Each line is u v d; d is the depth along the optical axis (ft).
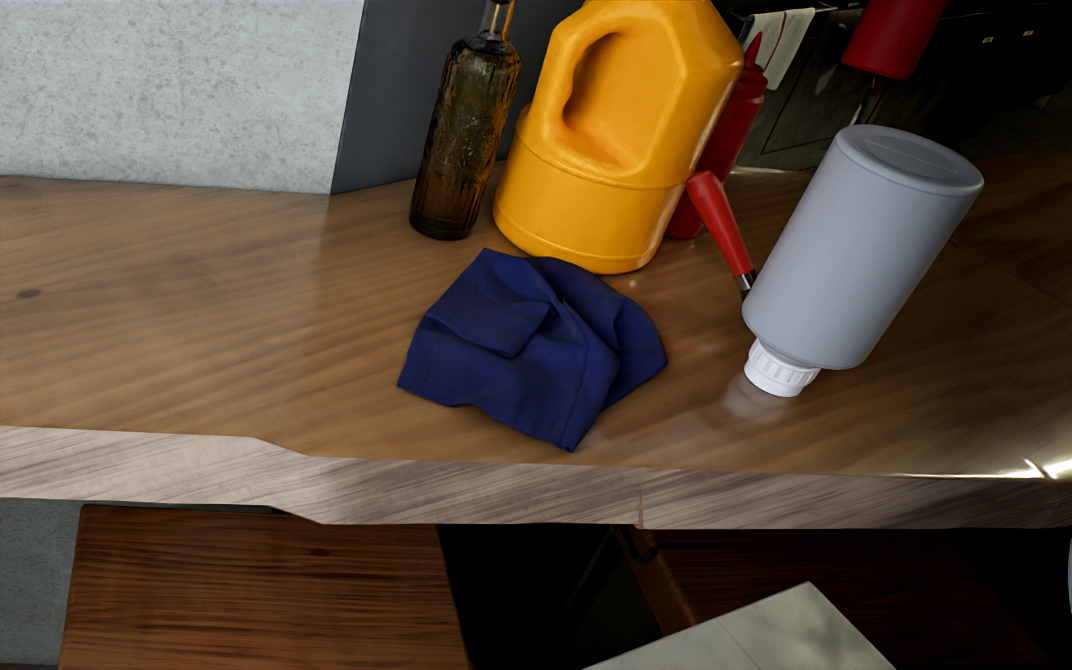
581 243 2.661
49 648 4.831
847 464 2.154
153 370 2.243
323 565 2.734
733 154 2.741
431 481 2.075
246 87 2.776
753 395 2.337
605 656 5.224
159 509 2.860
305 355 2.332
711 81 2.315
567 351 2.307
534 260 2.713
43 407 2.112
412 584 2.701
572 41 2.426
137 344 2.318
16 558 4.311
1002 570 3.006
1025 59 10.643
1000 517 2.185
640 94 2.443
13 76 2.748
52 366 2.227
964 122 10.871
